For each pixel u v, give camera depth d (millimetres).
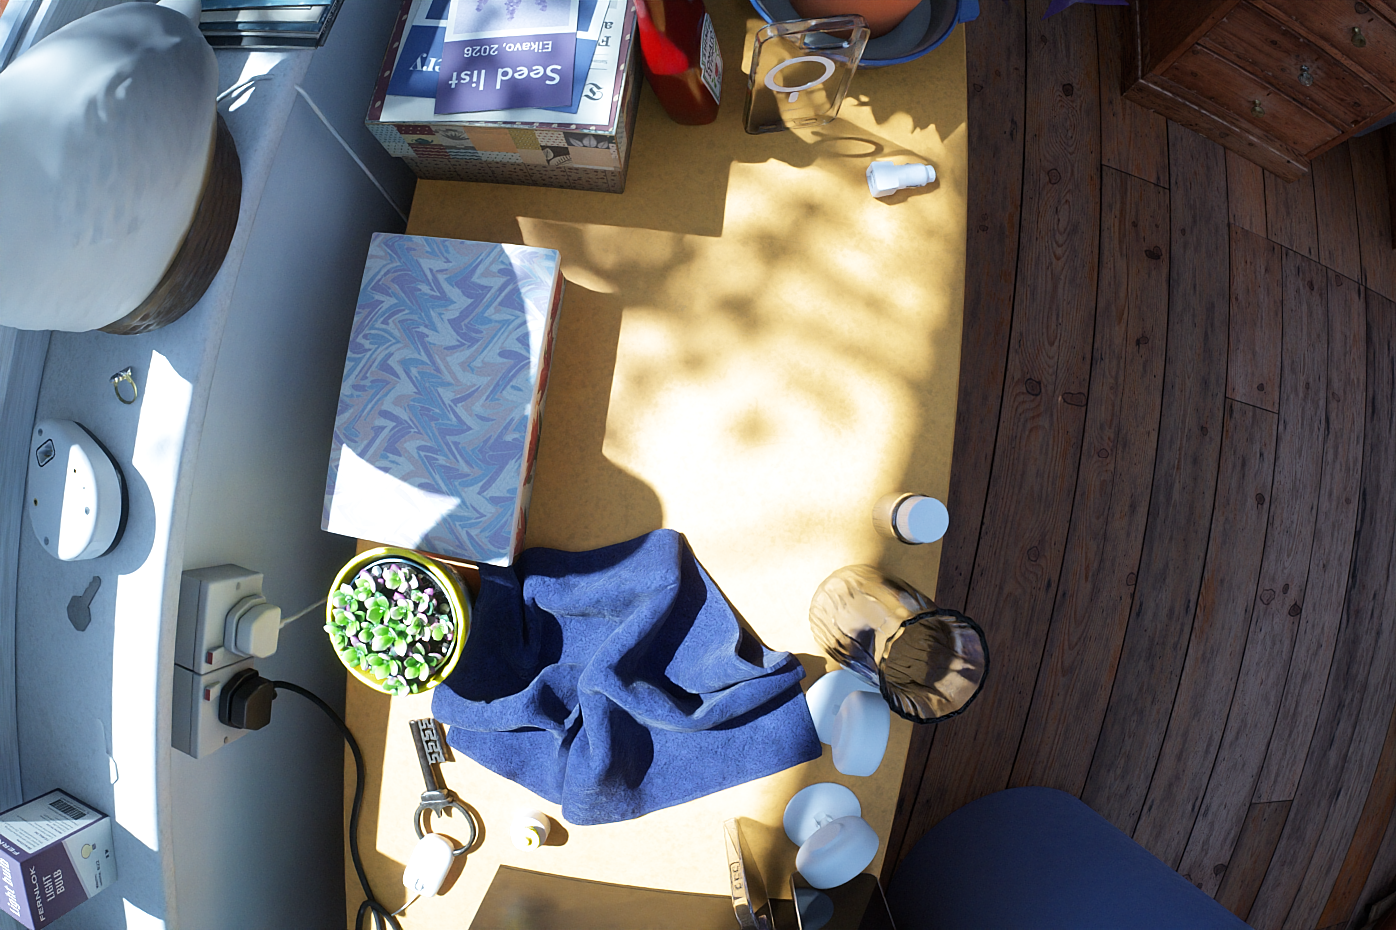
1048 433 1239
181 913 475
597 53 519
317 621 764
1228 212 1276
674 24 506
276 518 646
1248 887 1152
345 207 664
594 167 577
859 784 599
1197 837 1168
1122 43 1297
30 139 252
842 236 637
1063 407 1242
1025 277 1261
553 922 508
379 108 518
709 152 643
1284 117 1108
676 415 625
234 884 579
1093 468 1233
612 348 630
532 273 561
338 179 636
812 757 596
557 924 506
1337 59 875
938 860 1080
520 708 555
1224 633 1205
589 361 629
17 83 251
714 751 595
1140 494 1229
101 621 428
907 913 1052
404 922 587
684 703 586
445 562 605
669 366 628
